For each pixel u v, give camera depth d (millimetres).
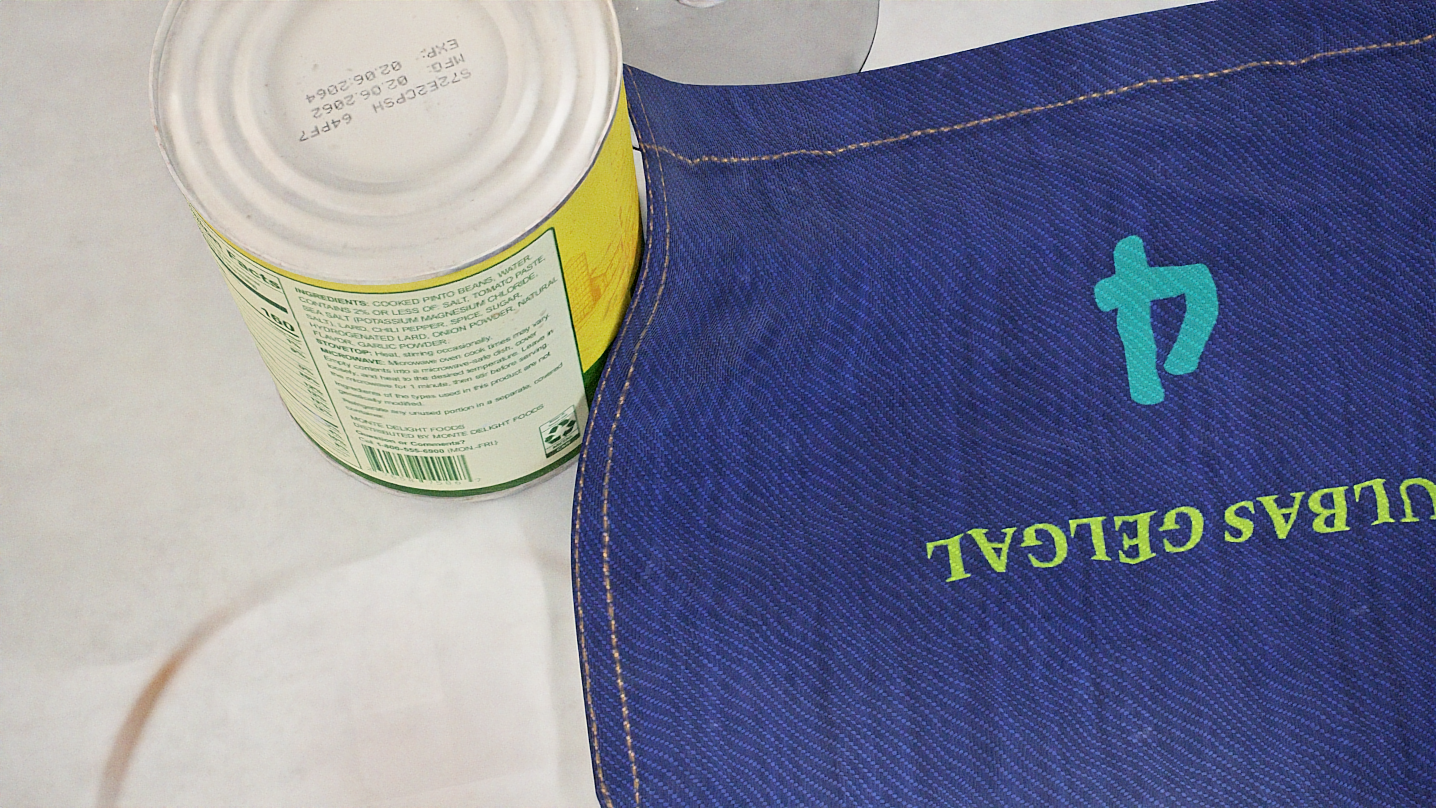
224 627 499
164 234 530
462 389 457
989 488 500
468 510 507
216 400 517
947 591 490
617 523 495
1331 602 494
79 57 546
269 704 493
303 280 418
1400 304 516
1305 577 495
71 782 488
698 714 480
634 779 476
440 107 428
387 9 435
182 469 511
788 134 517
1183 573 495
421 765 488
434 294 421
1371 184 525
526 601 500
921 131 528
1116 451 503
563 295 446
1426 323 514
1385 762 480
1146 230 521
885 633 487
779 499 503
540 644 497
